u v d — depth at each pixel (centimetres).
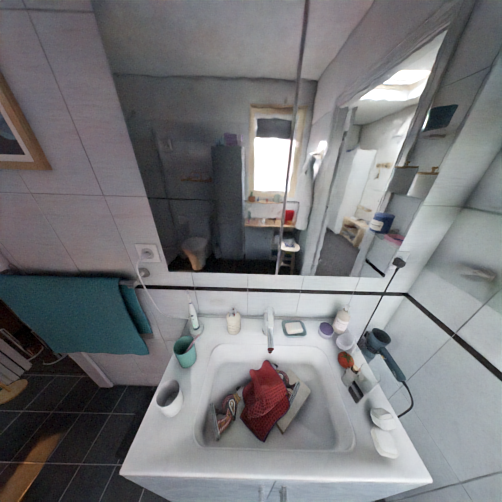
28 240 61.2
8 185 51.7
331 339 70.3
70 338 75.1
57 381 119.6
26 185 51.8
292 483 41.5
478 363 48.6
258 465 40.1
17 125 42.4
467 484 50.1
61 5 34.0
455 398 53.7
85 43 36.6
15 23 35.3
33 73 39.1
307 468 39.9
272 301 75.4
